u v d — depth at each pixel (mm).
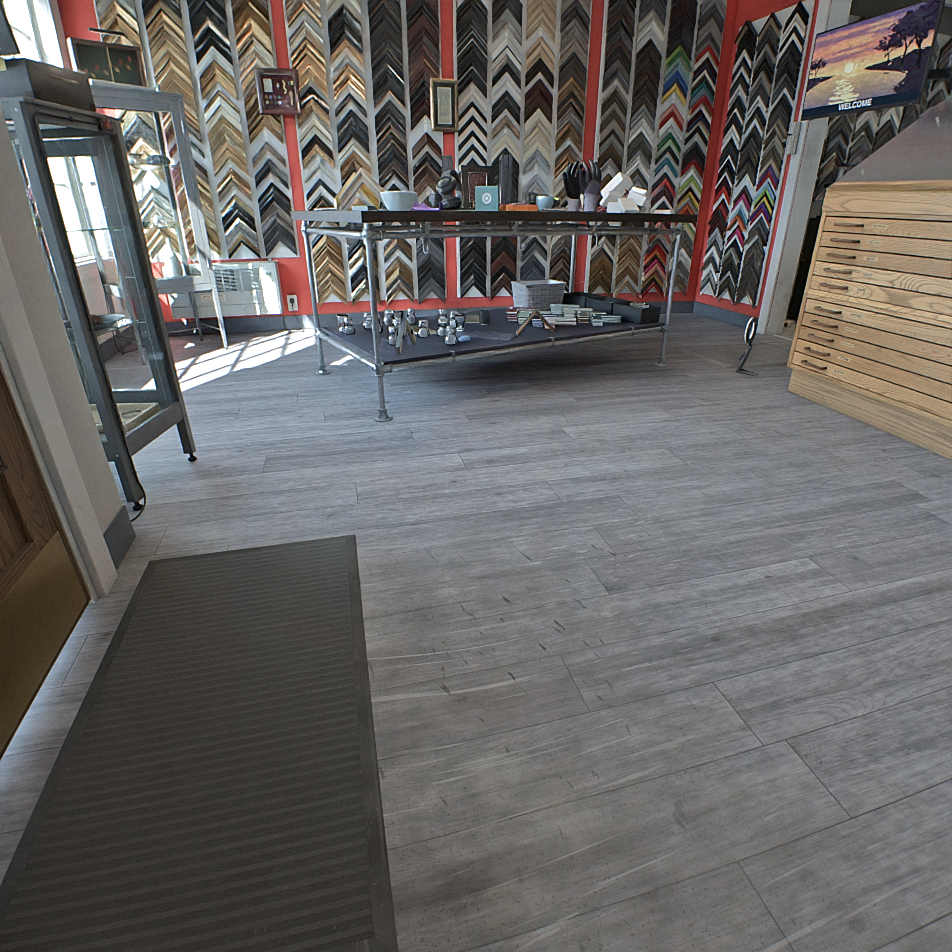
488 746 962
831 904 725
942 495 1832
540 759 939
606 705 1045
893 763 921
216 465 2003
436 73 3714
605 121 4141
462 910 726
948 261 1988
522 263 4484
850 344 2459
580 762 934
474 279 4419
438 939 694
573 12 3764
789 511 1727
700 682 1095
